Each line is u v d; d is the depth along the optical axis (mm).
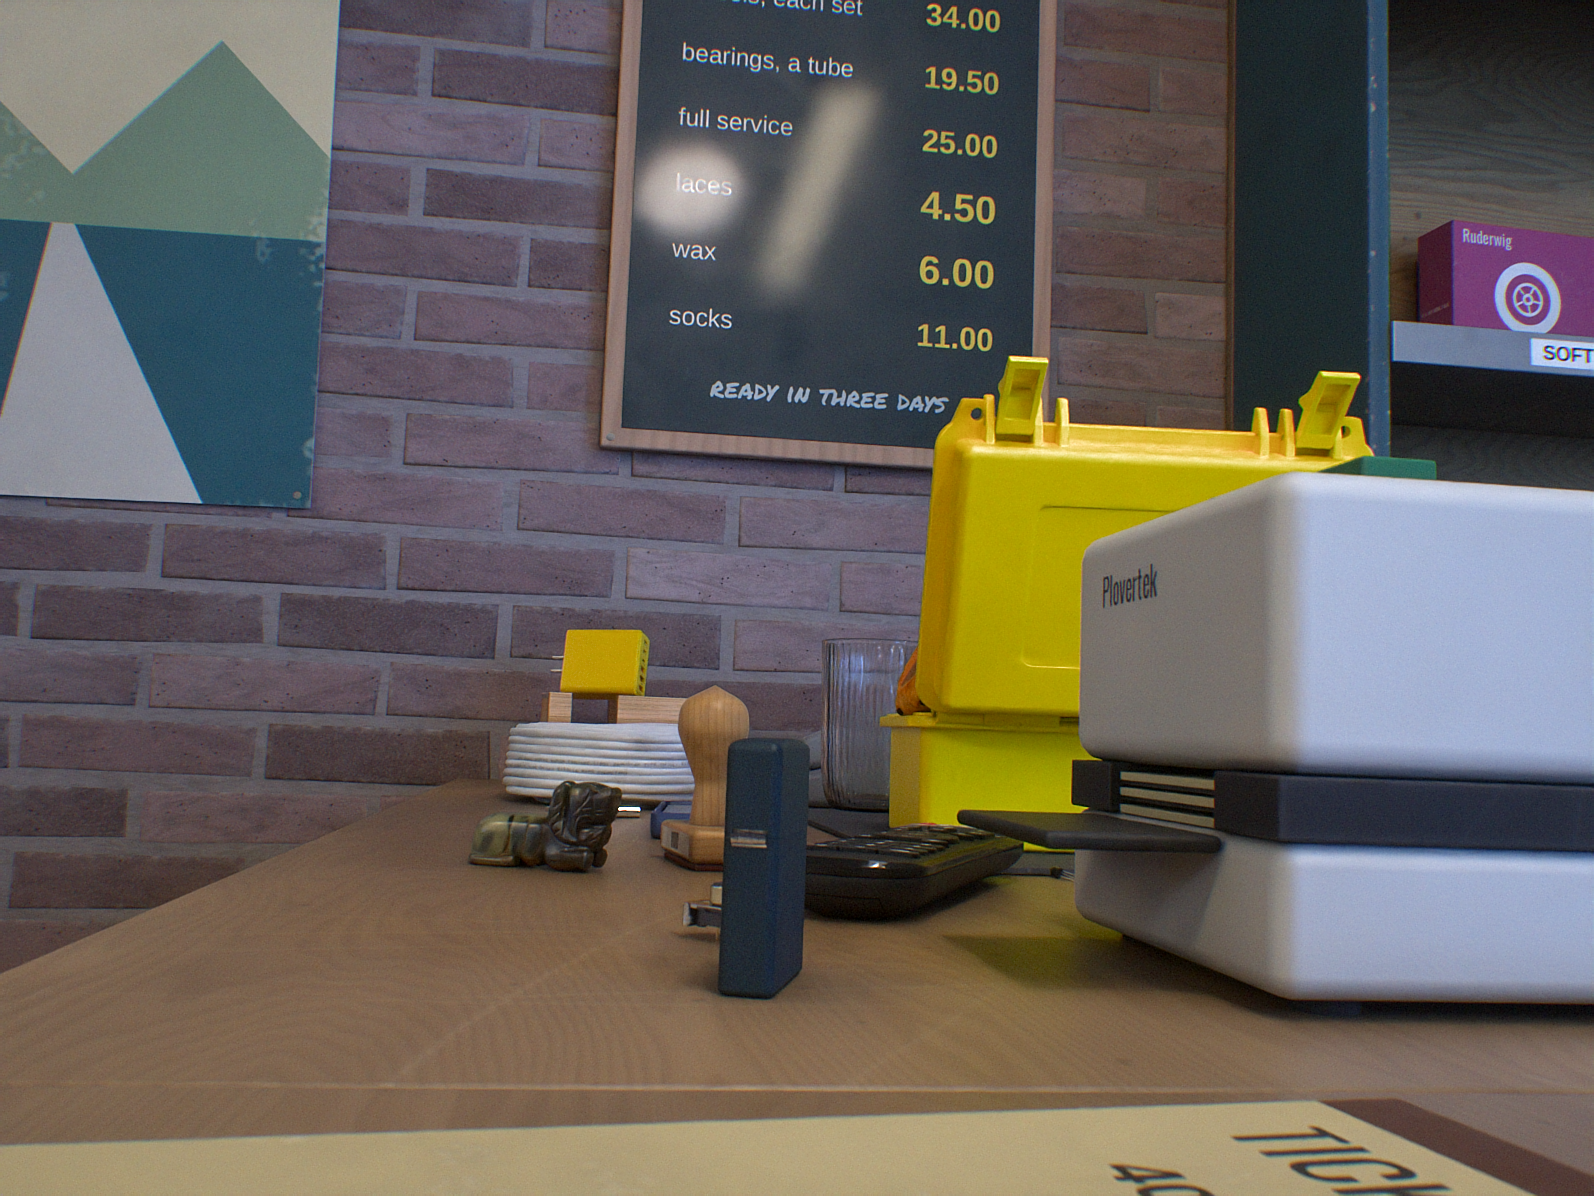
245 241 1310
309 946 341
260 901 417
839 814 914
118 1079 214
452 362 1330
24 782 1246
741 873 301
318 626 1290
